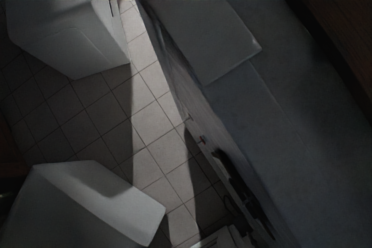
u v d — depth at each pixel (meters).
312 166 0.315
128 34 2.052
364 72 0.315
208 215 1.944
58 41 1.346
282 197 0.313
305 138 0.318
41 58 1.459
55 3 1.166
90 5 1.173
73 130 2.002
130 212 1.389
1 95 2.031
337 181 0.313
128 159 1.981
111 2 1.772
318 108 0.320
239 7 0.331
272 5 0.331
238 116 0.320
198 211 1.947
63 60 1.586
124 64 2.035
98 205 1.212
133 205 1.532
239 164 0.400
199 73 0.319
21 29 1.165
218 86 0.323
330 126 0.319
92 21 1.281
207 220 1.942
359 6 0.322
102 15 1.360
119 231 1.085
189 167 1.972
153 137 1.991
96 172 1.698
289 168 0.315
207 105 0.342
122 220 1.219
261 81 0.323
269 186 0.314
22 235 1.085
